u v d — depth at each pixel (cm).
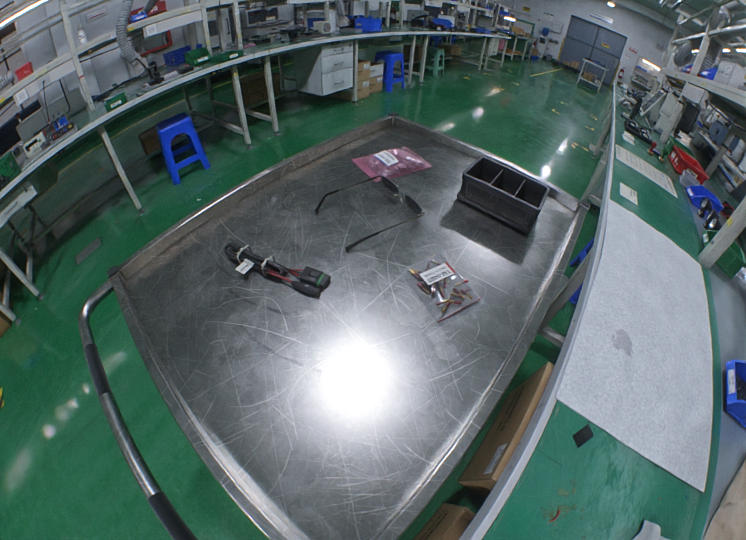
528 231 51.1
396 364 35.5
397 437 30.0
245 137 213.7
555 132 302.5
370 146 68.4
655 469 25.4
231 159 212.6
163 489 75.1
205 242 46.0
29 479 51.7
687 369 34.5
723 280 51.1
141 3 215.5
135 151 235.0
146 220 164.7
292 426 29.8
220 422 28.9
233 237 47.0
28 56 118.6
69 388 88.5
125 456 22.3
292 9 426.8
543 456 28.5
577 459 27.9
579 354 36.7
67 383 89.6
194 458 85.8
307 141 231.5
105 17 185.3
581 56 829.1
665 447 26.6
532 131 290.6
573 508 24.1
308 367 34.4
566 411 31.9
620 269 48.1
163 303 37.8
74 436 75.6
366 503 25.3
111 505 63.6
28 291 116.6
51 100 190.1
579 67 867.0
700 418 28.6
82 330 30.8
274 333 36.8
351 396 32.6
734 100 43.4
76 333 107.3
